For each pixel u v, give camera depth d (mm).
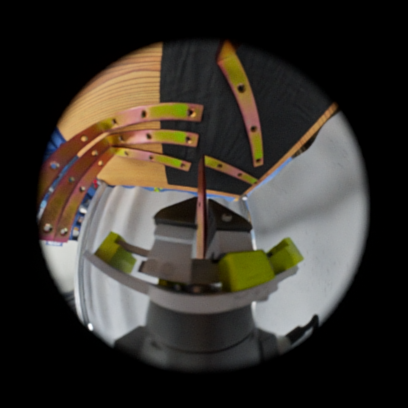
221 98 52
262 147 112
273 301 83
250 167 164
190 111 70
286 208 143
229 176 198
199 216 95
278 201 166
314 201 73
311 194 79
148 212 218
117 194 189
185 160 151
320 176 58
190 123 87
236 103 56
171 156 139
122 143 85
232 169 169
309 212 84
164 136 97
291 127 57
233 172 177
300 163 97
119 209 184
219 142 117
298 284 60
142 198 223
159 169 170
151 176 188
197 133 101
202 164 122
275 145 100
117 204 184
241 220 51
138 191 215
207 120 83
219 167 166
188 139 112
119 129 63
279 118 54
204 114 75
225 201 309
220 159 152
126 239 152
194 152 137
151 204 232
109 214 157
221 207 71
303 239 90
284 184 148
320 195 61
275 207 171
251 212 278
